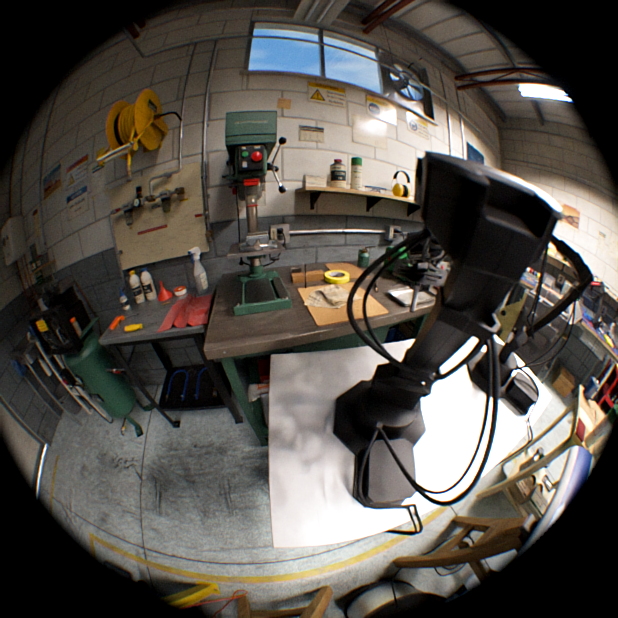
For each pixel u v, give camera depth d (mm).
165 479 602
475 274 79
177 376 1112
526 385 249
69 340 425
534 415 192
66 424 487
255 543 383
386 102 740
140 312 752
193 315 735
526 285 1075
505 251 59
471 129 905
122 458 586
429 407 345
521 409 229
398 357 505
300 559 310
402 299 753
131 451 669
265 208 952
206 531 384
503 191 51
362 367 482
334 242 1164
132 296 901
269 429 331
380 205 1123
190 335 707
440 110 790
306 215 1036
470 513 299
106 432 691
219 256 999
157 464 672
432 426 300
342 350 545
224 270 1043
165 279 944
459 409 317
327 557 317
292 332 575
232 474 758
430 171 69
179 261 930
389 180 1050
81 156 333
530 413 194
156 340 664
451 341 131
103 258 721
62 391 620
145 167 610
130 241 741
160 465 675
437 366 171
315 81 610
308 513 178
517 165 946
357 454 271
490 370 84
